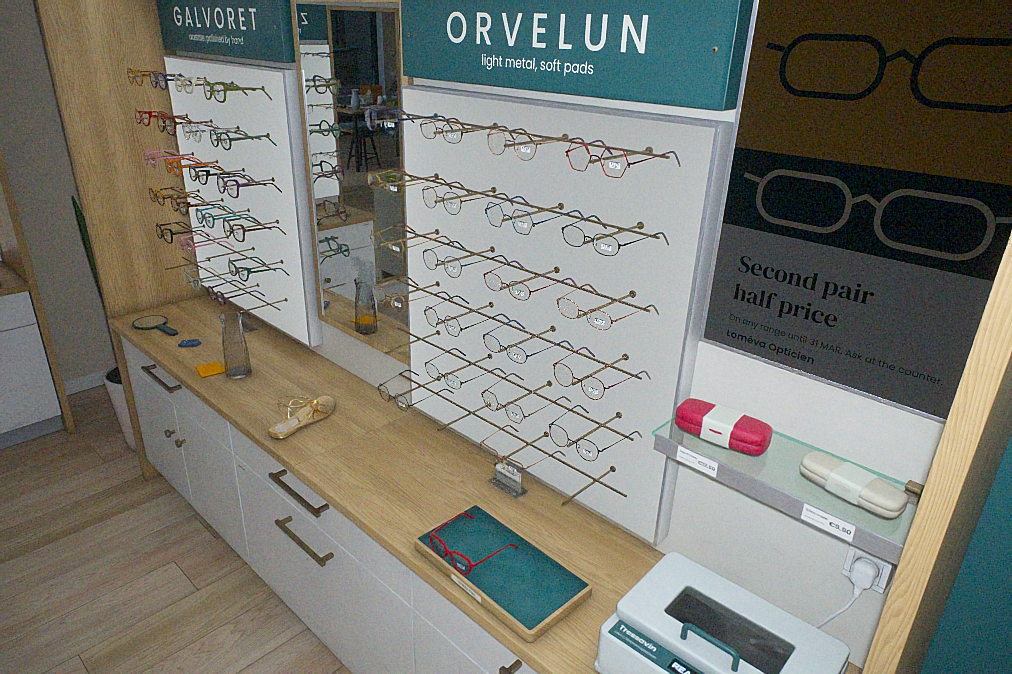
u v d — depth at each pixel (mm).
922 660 1135
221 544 2610
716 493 1396
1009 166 887
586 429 1530
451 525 1593
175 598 2366
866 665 817
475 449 1893
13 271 3078
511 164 1466
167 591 2394
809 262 1096
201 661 2139
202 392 2140
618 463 1491
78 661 2131
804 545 1289
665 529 1494
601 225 1346
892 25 932
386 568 1660
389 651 1778
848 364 1098
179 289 2796
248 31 2056
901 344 1035
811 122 1036
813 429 1213
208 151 2453
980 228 926
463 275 1675
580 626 1347
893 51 939
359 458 1841
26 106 3104
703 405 1248
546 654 1286
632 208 1286
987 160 901
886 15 933
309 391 2163
